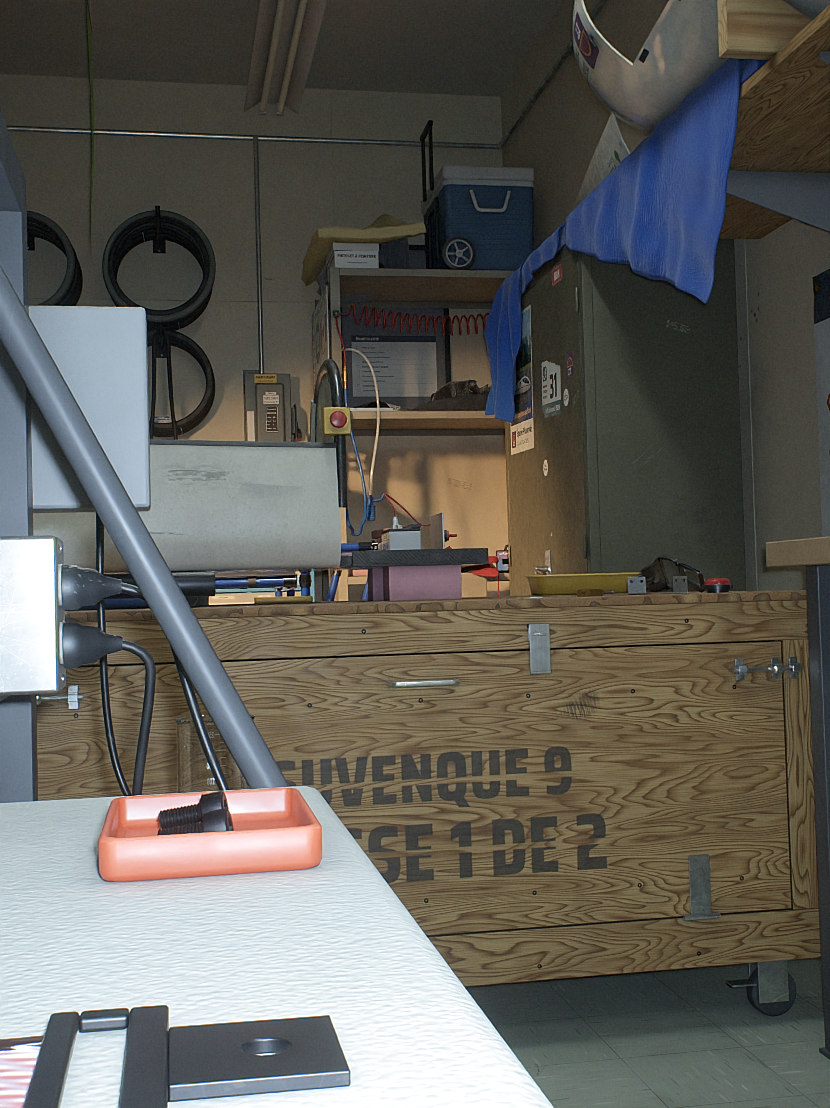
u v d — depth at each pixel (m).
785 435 3.621
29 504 1.122
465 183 5.707
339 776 2.325
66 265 6.180
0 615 0.856
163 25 5.681
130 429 1.168
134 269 6.237
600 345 3.694
